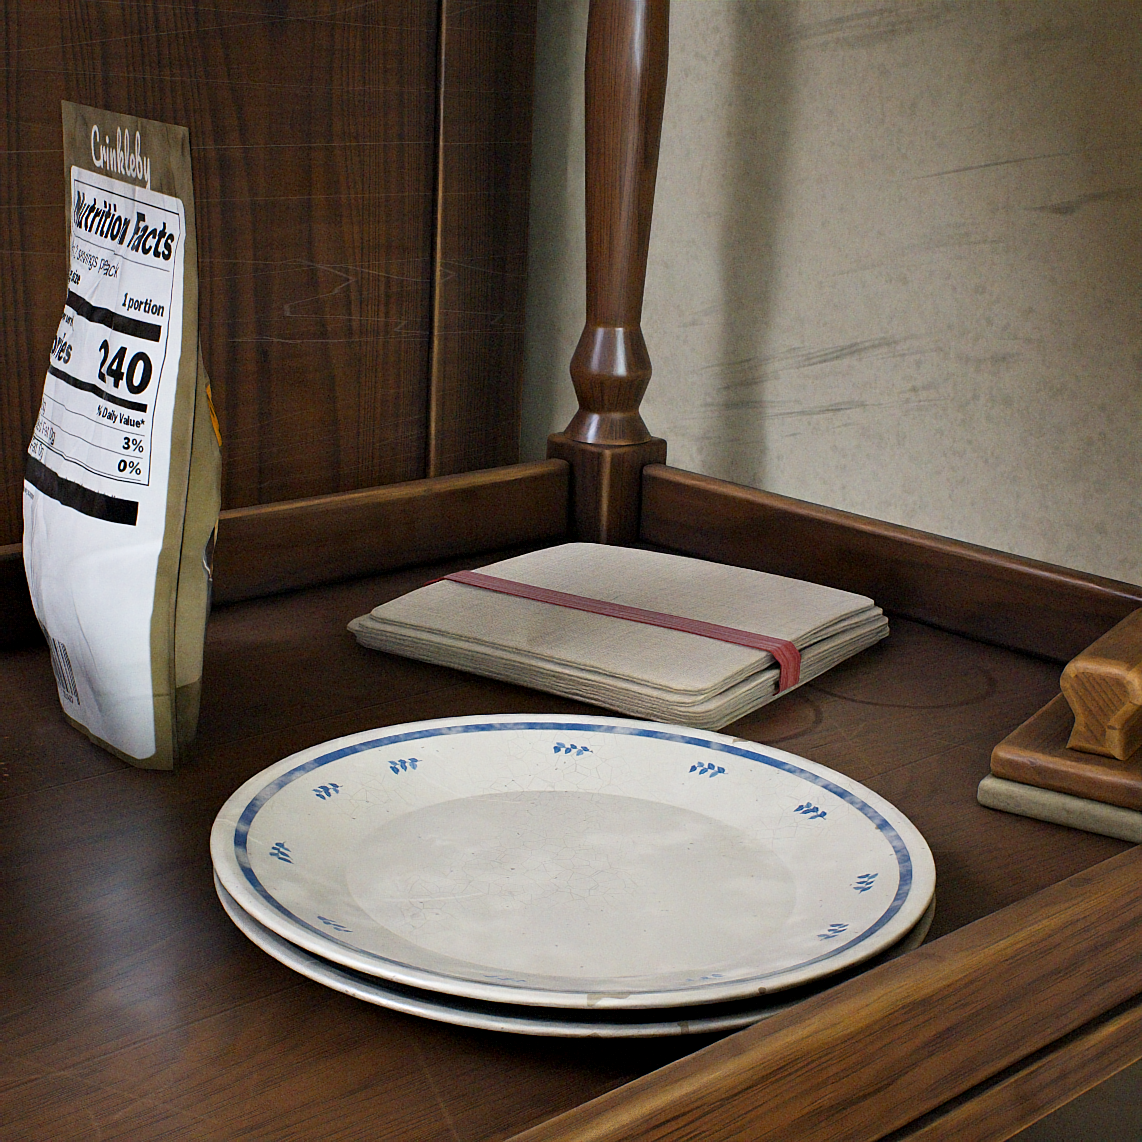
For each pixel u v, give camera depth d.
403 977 0.434
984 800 0.605
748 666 0.680
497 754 0.584
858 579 0.808
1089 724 0.594
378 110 0.914
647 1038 0.460
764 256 0.915
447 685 0.694
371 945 0.458
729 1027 0.436
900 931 0.468
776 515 0.834
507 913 0.494
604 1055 0.452
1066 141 0.795
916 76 0.841
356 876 0.510
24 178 0.799
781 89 0.893
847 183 0.875
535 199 1.017
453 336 0.969
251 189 0.875
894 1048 0.414
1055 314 0.810
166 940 0.497
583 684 0.672
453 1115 0.424
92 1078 0.432
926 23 0.833
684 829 0.551
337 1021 0.461
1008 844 0.580
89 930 0.500
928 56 0.835
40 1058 0.439
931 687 0.717
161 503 0.587
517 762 0.582
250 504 0.912
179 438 0.580
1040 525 0.831
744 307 0.928
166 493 0.586
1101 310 0.795
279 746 0.630
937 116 0.836
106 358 0.595
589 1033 0.430
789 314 0.910
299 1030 0.456
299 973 0.483
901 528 0.794
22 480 0.828
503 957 0.470
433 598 0.743
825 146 0.881
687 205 0.944
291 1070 0.439
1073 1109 0.839
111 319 0.596
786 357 0.915
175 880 0.531
